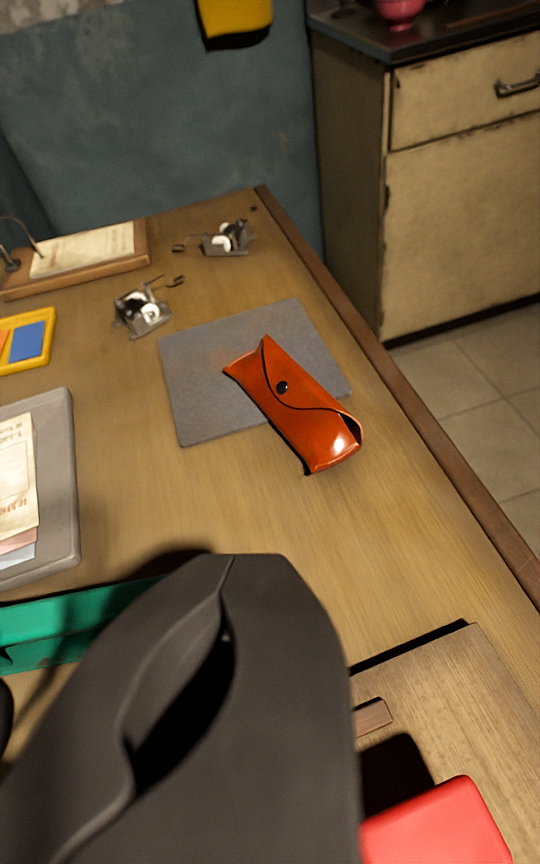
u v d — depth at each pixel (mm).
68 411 442
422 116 997
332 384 423
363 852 179
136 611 120
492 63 959
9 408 459
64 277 601
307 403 369
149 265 614
